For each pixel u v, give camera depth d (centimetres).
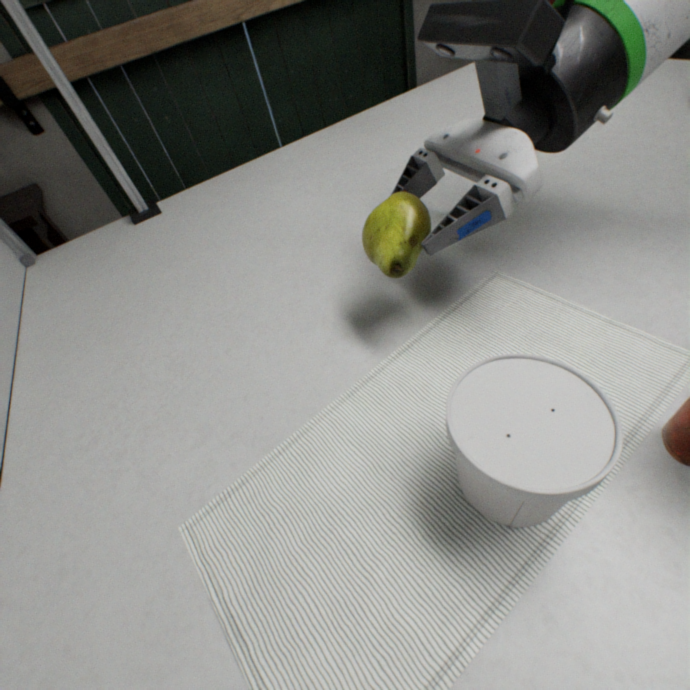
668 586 22.5
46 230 134.4
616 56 29.0
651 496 25.8
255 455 34.4
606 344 34.1
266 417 37.0
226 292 52.8
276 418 36.7
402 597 24.7
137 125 146.8
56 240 143.9
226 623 25.8
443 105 83.5
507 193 30.4
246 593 26.8
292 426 35.7
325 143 83.2
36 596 30.1
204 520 31.0
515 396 22.9
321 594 25.7
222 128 161.9
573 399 22.0
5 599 30.4
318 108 177.0
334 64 169.5
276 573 27.2
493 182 30.9
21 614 29.4
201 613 26.8
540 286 41.0
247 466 33.9
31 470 38.8
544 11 23.2
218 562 28.6
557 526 25.5
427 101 87.4
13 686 26.2
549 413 21.8
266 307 48.7
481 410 22.8
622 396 30.6
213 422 38.0
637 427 28.7
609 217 46.3
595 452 19.8
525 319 38.0
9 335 54.8
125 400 42.7
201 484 33.6
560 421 21.3
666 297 36.5
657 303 36.3
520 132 31.4
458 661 22.0
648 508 25.4
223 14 134.0
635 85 31.6
